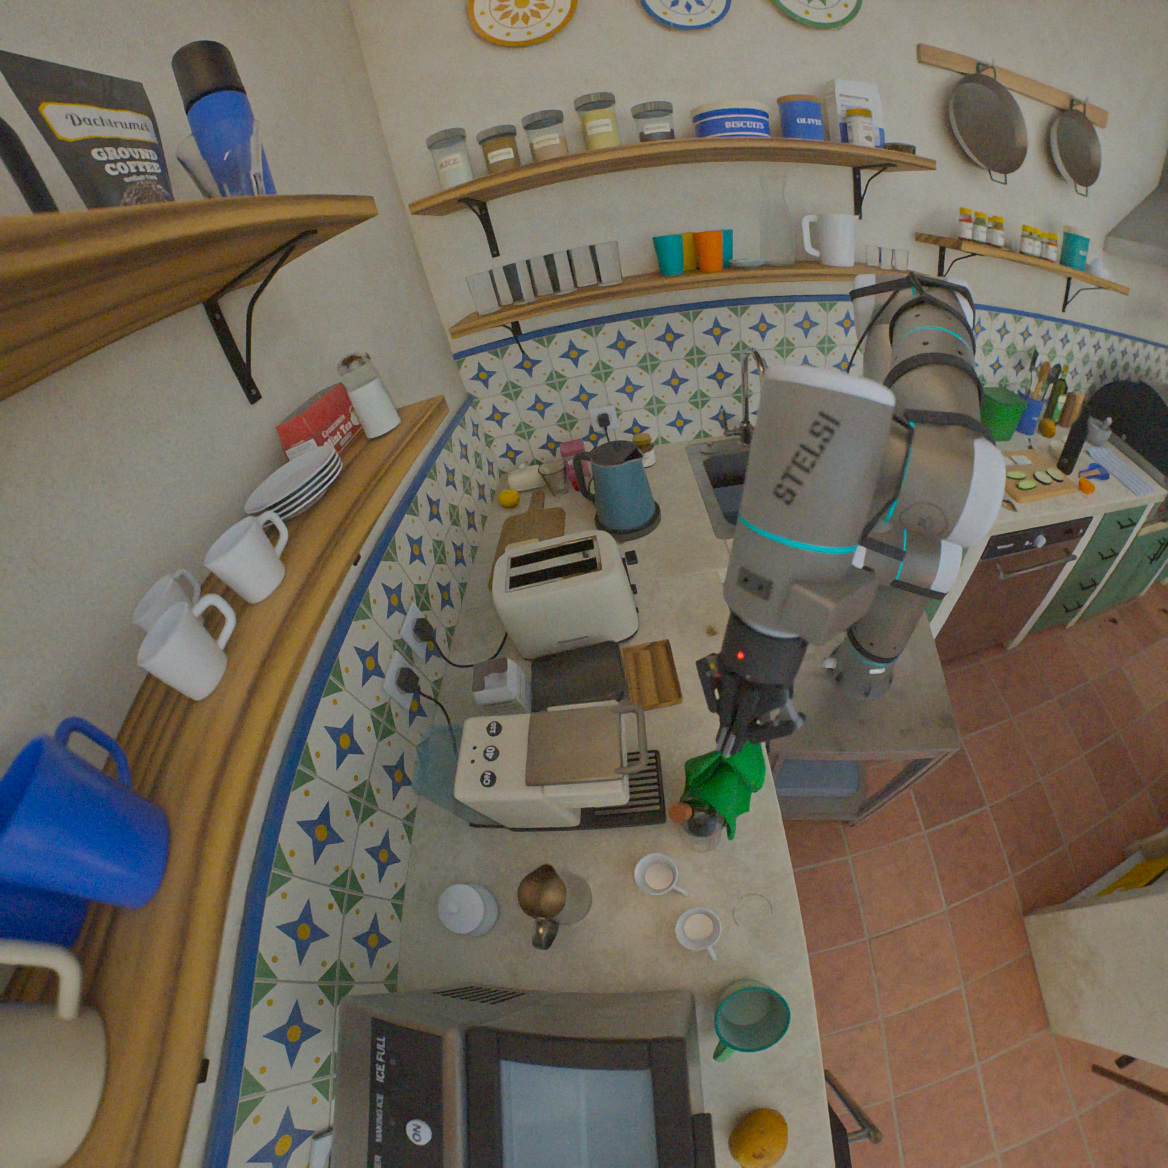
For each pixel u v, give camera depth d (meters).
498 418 1.319
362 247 0.663
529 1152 0.154
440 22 0.436
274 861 0.328
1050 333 1.020
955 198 0.769
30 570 0.133
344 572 0.334
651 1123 0.192
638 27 0.508
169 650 0.180
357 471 0.431
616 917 0.496
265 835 0.331
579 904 0.475
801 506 0.263
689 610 0.895
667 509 1.159
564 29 0.503
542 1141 0.175
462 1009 0.272
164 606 0.230
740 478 1.379
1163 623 1.221
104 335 0.165
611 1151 0.168
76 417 0.171
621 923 0.488
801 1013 0.342
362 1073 0.162
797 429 0.249
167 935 0.090
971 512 0.274
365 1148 0.106
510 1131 0.165
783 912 0.459
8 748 0.091
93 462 0.197
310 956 0.304
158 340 0.256
